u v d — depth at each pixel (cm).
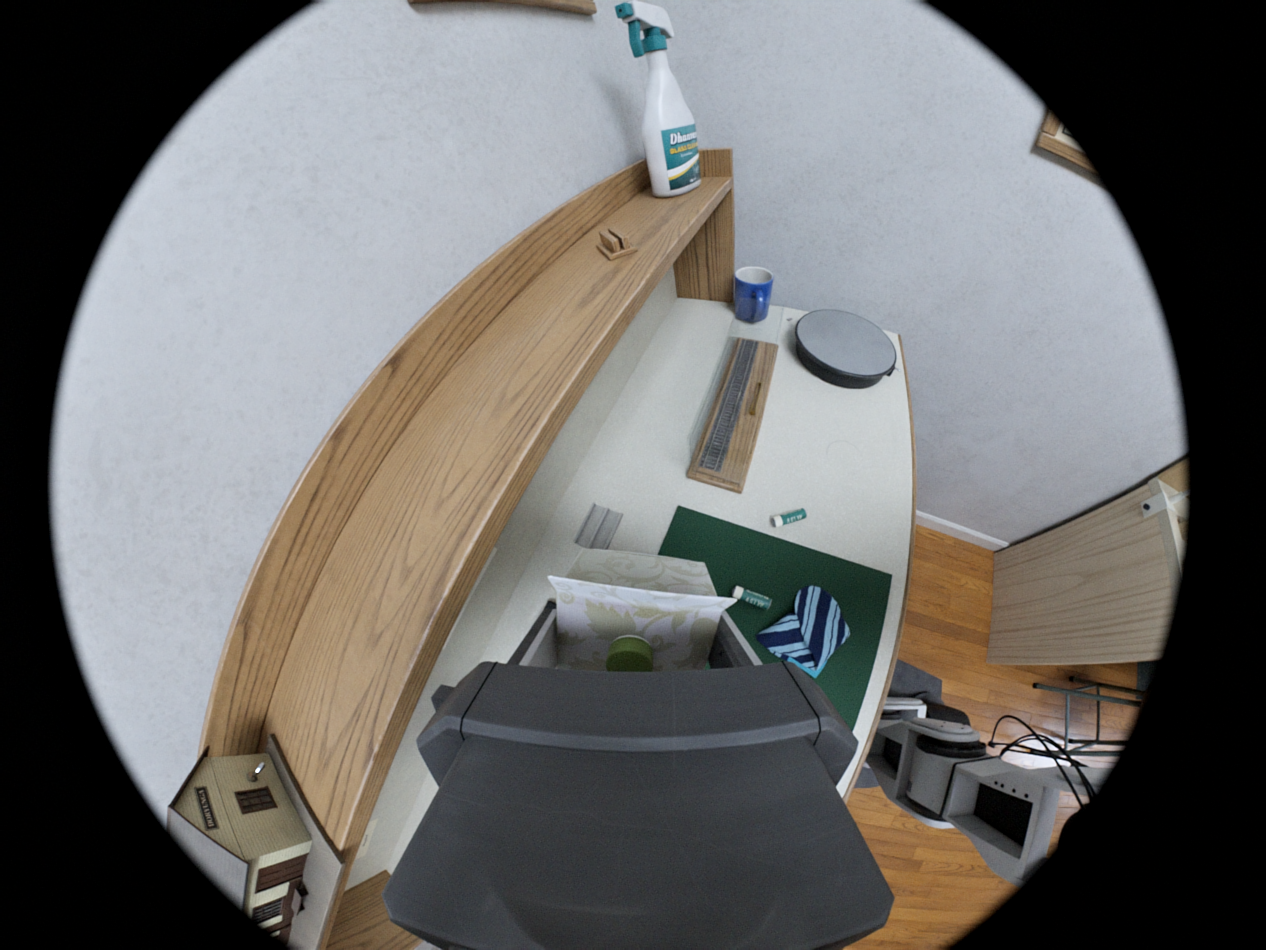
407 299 20.4
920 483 83.9
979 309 34.7
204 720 8.4
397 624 14.2
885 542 33.1
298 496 15.3
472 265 24.4
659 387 54.3
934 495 84.0
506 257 24.8
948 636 77.9
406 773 27.9
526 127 20.9
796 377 48.4
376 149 12.1
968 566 85.7
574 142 26.9
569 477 48.5
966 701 63.8
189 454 9.3
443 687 7.6
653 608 11.3
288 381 14.4
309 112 7.0
